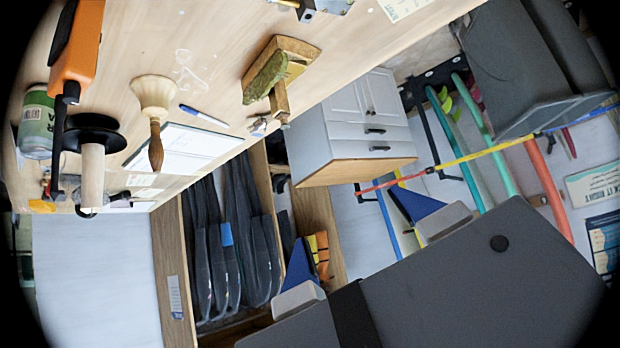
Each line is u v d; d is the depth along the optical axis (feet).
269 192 8.186
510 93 4.305
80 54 0.779
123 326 5.991
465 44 5.425
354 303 0.328
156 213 6.962
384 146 6.057
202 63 1.448
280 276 7.281
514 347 0.231
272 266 7.388
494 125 5.059
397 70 7.388
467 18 4.949
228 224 6.788
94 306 5.683
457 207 0.384
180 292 5.783
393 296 0.318
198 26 1.202
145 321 6.390
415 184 8.714
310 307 0.358
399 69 7.357
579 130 6.730
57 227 5.605
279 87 1.498
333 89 1.982
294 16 1.270
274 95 1.473
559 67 3.817
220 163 2.996
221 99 1.821
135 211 4.276
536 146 5.983
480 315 0.263
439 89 8.874
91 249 6.023
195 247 6.128
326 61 1.654
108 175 2.648
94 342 5.409
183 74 1.497
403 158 6.422
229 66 1.521
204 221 6.833
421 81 8.153
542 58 3.866
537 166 5.991
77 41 0.774
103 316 5.751
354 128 5.969
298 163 6.815
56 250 5.453
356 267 11.400
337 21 1.353
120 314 6.035
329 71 1.760
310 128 6.198
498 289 0.270
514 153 7.884
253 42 1.382
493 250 0.298
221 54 1.415
